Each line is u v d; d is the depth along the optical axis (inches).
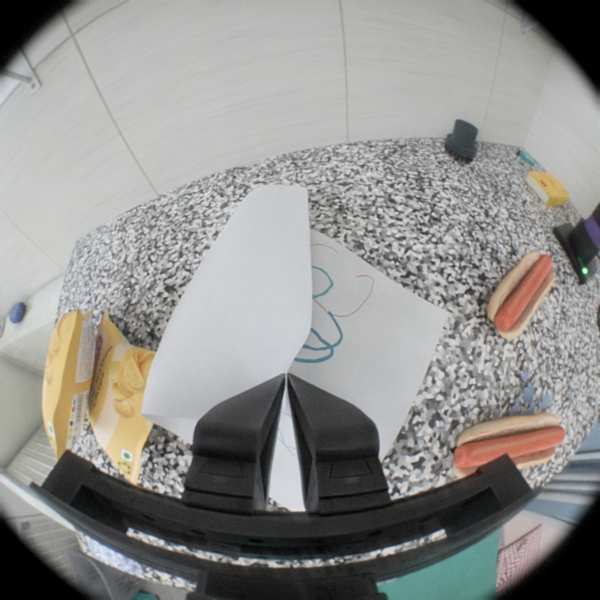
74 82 4.59
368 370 6.34
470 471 4.16
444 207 9.71
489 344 6.75
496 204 9.57
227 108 9.57
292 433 5.81
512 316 5.61
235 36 6.14
